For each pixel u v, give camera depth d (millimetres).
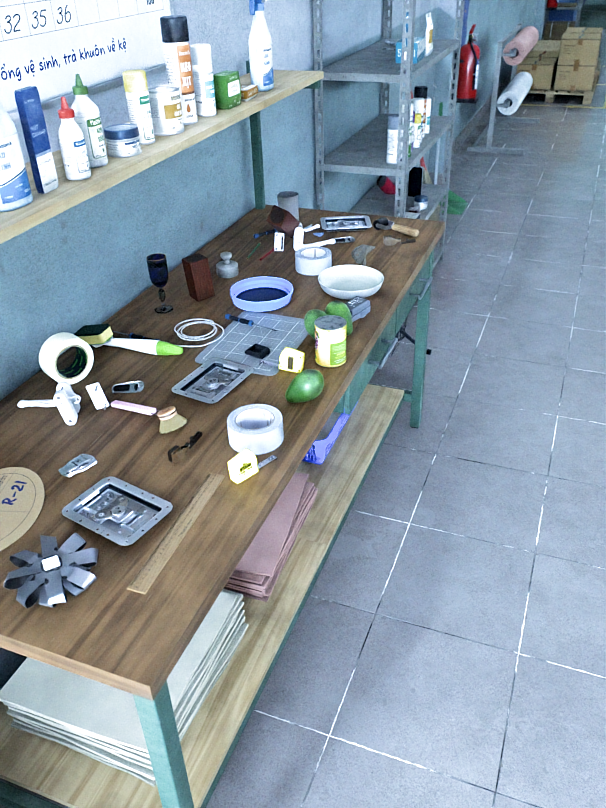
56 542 1186
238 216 2670
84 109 1422
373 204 3963
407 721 1890
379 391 2900
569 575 2292
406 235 2444
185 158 2250
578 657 2037
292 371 1713
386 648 2083
